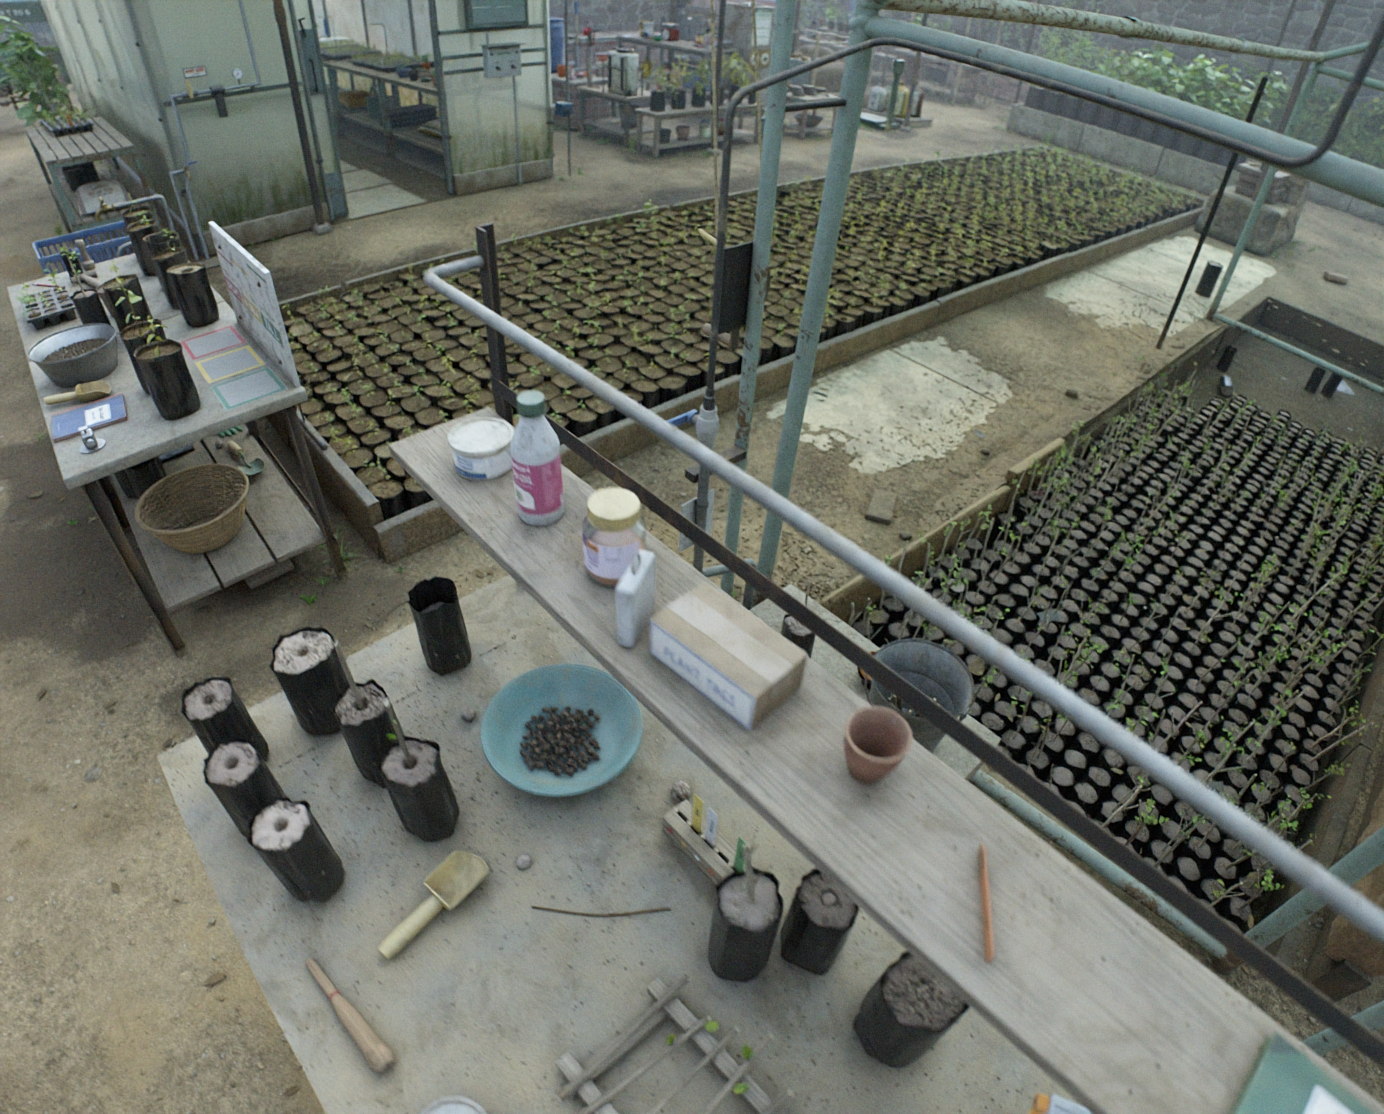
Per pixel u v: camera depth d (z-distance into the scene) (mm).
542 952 1025
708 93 8695
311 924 1019
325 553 2758
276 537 2504
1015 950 673
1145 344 4714
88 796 1944
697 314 4003
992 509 3246
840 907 936
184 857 1852
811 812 776
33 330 2423
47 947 1630
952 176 6425
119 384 2158
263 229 5102
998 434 3674
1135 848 2119
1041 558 3110
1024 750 2486
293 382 2167
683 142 7392
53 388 2129
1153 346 4708
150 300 2621
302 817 970
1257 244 6758
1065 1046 607
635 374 3491
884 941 1066
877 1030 883
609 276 4340
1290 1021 1690
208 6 4120
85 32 5270
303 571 2679
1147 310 5210
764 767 813
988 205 6212
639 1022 924
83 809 1914
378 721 1105
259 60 4486
